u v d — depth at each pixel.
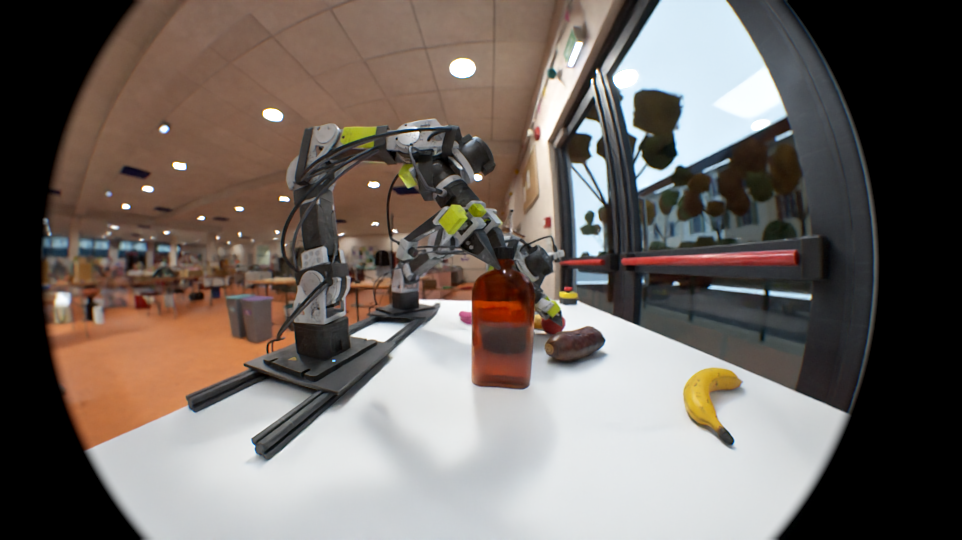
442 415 0.252
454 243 0.675
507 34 1.353
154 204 3.528
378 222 9.759
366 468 0.157
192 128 1.692
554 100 1.480
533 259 0.496
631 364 0.343
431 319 0.773
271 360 0.285
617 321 0.645
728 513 0.052
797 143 0.150
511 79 1.902
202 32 0.606
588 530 0.089
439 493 0.137
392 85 1.967
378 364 0.396
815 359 0.126
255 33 0.951
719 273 0.406
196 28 0.553
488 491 0.139
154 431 0.096
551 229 1.891
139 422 0.486
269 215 6.973
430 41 1.441
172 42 0.525
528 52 1.526
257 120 2.052
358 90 1.971
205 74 1.085
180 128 1.581
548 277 2.006
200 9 0.455
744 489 0.060
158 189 2.847
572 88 1.121
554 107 1.507
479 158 0.342
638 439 0.167
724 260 0.344
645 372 0.304
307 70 1.533
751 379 0.183
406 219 9.285
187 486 0.070
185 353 1.480
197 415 0.151
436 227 0.369
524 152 2.922
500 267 0.316
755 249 0.293
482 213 0.316
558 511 0.111
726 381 0.183
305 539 0.076
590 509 0.106
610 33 0.656
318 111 2.197
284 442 0.160
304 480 0.127
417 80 1.925
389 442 0.197
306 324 0.319
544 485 0.139
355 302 5.728
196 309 3.284
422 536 0.097
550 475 0.149
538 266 0.490
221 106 1.577
